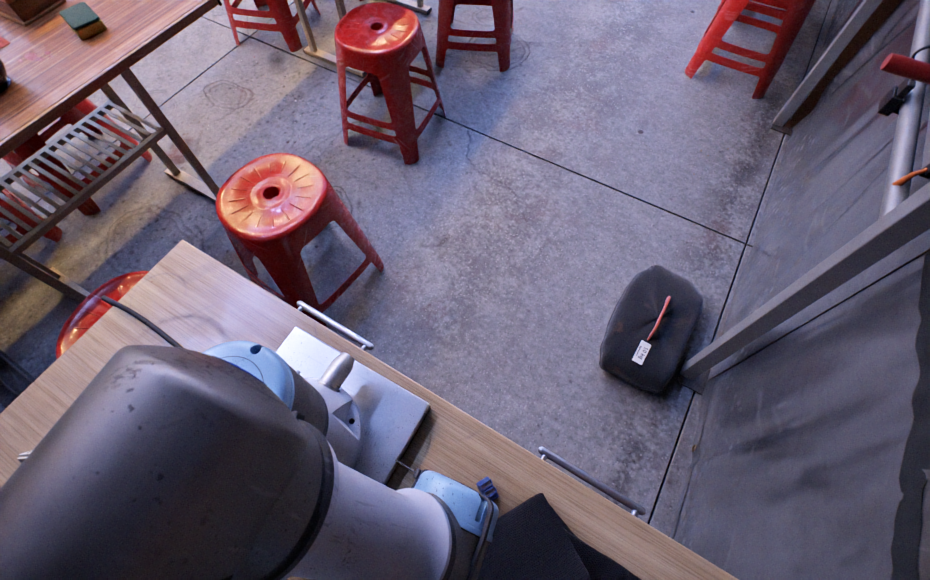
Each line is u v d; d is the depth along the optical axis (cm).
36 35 112.8
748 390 111.2
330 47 225.1
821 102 176.3
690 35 224.2
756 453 94.8
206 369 14.9
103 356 59.2
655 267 152.4
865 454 66.3
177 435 13.2
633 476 128.8
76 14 111.3
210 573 13.7
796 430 86.1
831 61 165.2
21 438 54.4
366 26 158.2
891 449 61.9
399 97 163.8
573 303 155.2
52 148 141.8
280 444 15.1
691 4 236.6
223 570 14.2
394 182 182.6
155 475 12.8
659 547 47.7
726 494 98.9
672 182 179.8
